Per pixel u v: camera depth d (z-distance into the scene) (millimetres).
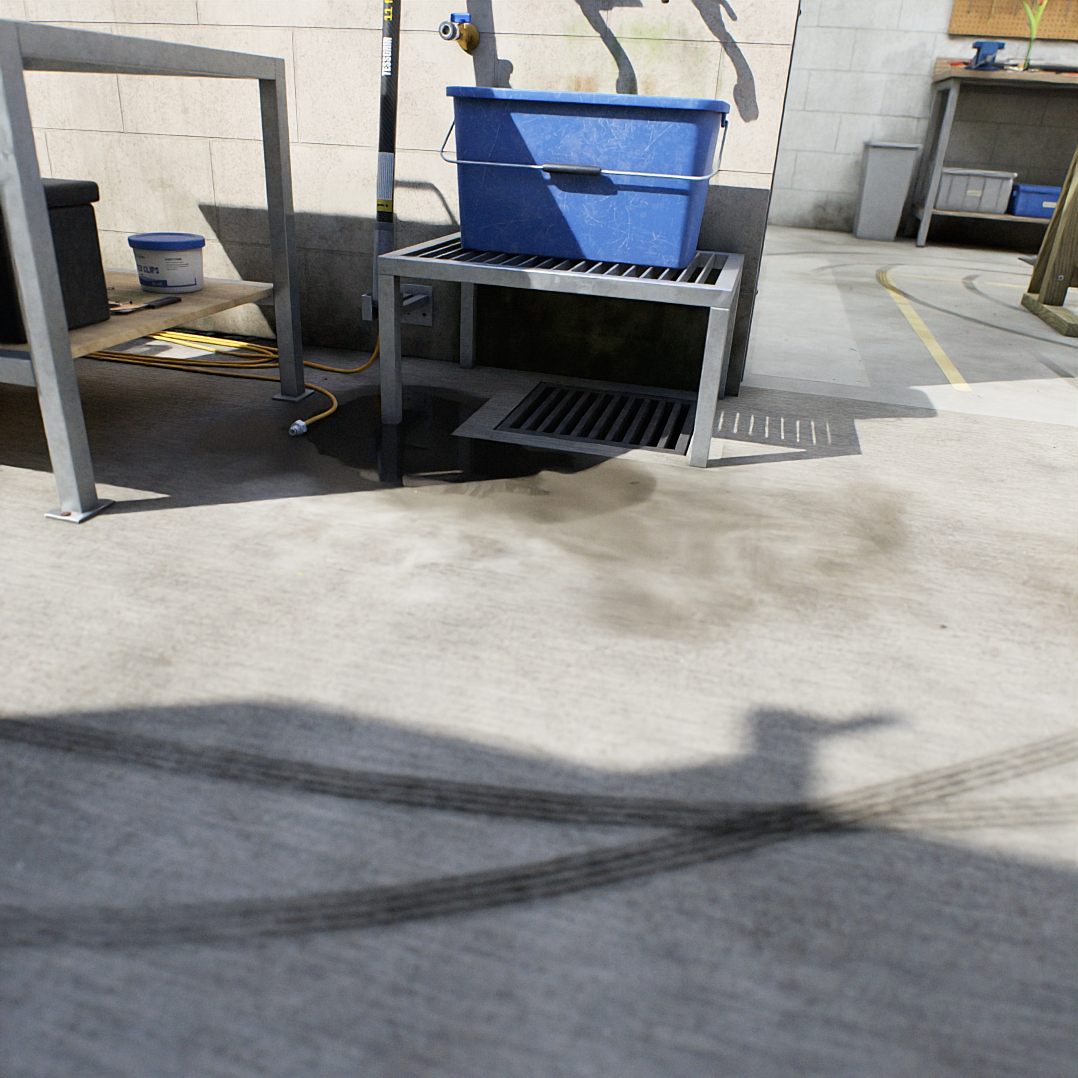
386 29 1639
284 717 823
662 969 597
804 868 686
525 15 1695
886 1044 554
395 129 1703
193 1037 534
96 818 693
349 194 1932
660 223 1488
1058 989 596
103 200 2090
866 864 693
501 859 679
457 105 1486
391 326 1524
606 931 623
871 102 5154
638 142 1435
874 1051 549
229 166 1975
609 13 1657
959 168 5024
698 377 1905
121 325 1296
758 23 1603
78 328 1266
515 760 785
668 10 1631
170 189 2034
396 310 1521
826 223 5489
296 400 1692
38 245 1040
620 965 598
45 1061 514
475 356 1999
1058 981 602
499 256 1547
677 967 599
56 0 1915
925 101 5082
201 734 794
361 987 572
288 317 1644
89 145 2040
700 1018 565
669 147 1427
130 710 819
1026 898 669
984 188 4801
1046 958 619
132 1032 534
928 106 5089
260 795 728
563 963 597
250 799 723
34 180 1019
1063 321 2778
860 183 5188
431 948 602
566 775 771
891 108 5141
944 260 4396
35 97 2024
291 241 1598
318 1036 540
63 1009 545
